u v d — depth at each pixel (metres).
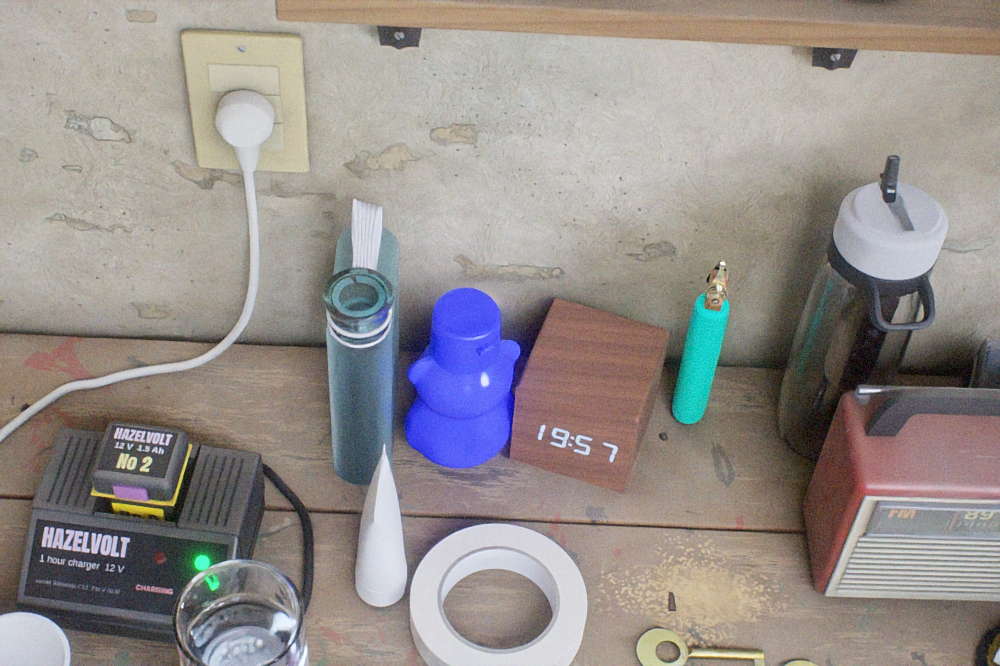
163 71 1.021
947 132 1.045
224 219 1.127
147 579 1.027
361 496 1.132
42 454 1.143
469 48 1.000
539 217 1.117
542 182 1.090
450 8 0.831
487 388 1.074
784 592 1.097
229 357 1.207
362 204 1.056
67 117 1.054
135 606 1.025
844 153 1.062
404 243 1.142
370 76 1.020
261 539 1.106
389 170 1.085
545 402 1.093
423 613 1.046
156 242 1.147
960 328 1.200
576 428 1.103
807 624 1.081
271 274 1.171
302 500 1.128
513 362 1.100
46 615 1.036
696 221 1.116
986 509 0.990
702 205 1.104
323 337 1.227
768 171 1.077
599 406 1.082
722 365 1.241
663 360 1.147
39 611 1.031
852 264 1.013
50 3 0.980
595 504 1.136
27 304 1.205
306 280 1.175
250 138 1.020
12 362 1.195
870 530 1.009
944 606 1.095
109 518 1.033
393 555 1.025
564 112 1.040
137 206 1.119
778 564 1.111
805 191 1.091
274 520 1.116
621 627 1.074
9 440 1.150
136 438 1.026
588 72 1.013
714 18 0.832
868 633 1.079
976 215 1.105
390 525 0.999
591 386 1.093
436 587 1.059
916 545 1.028
